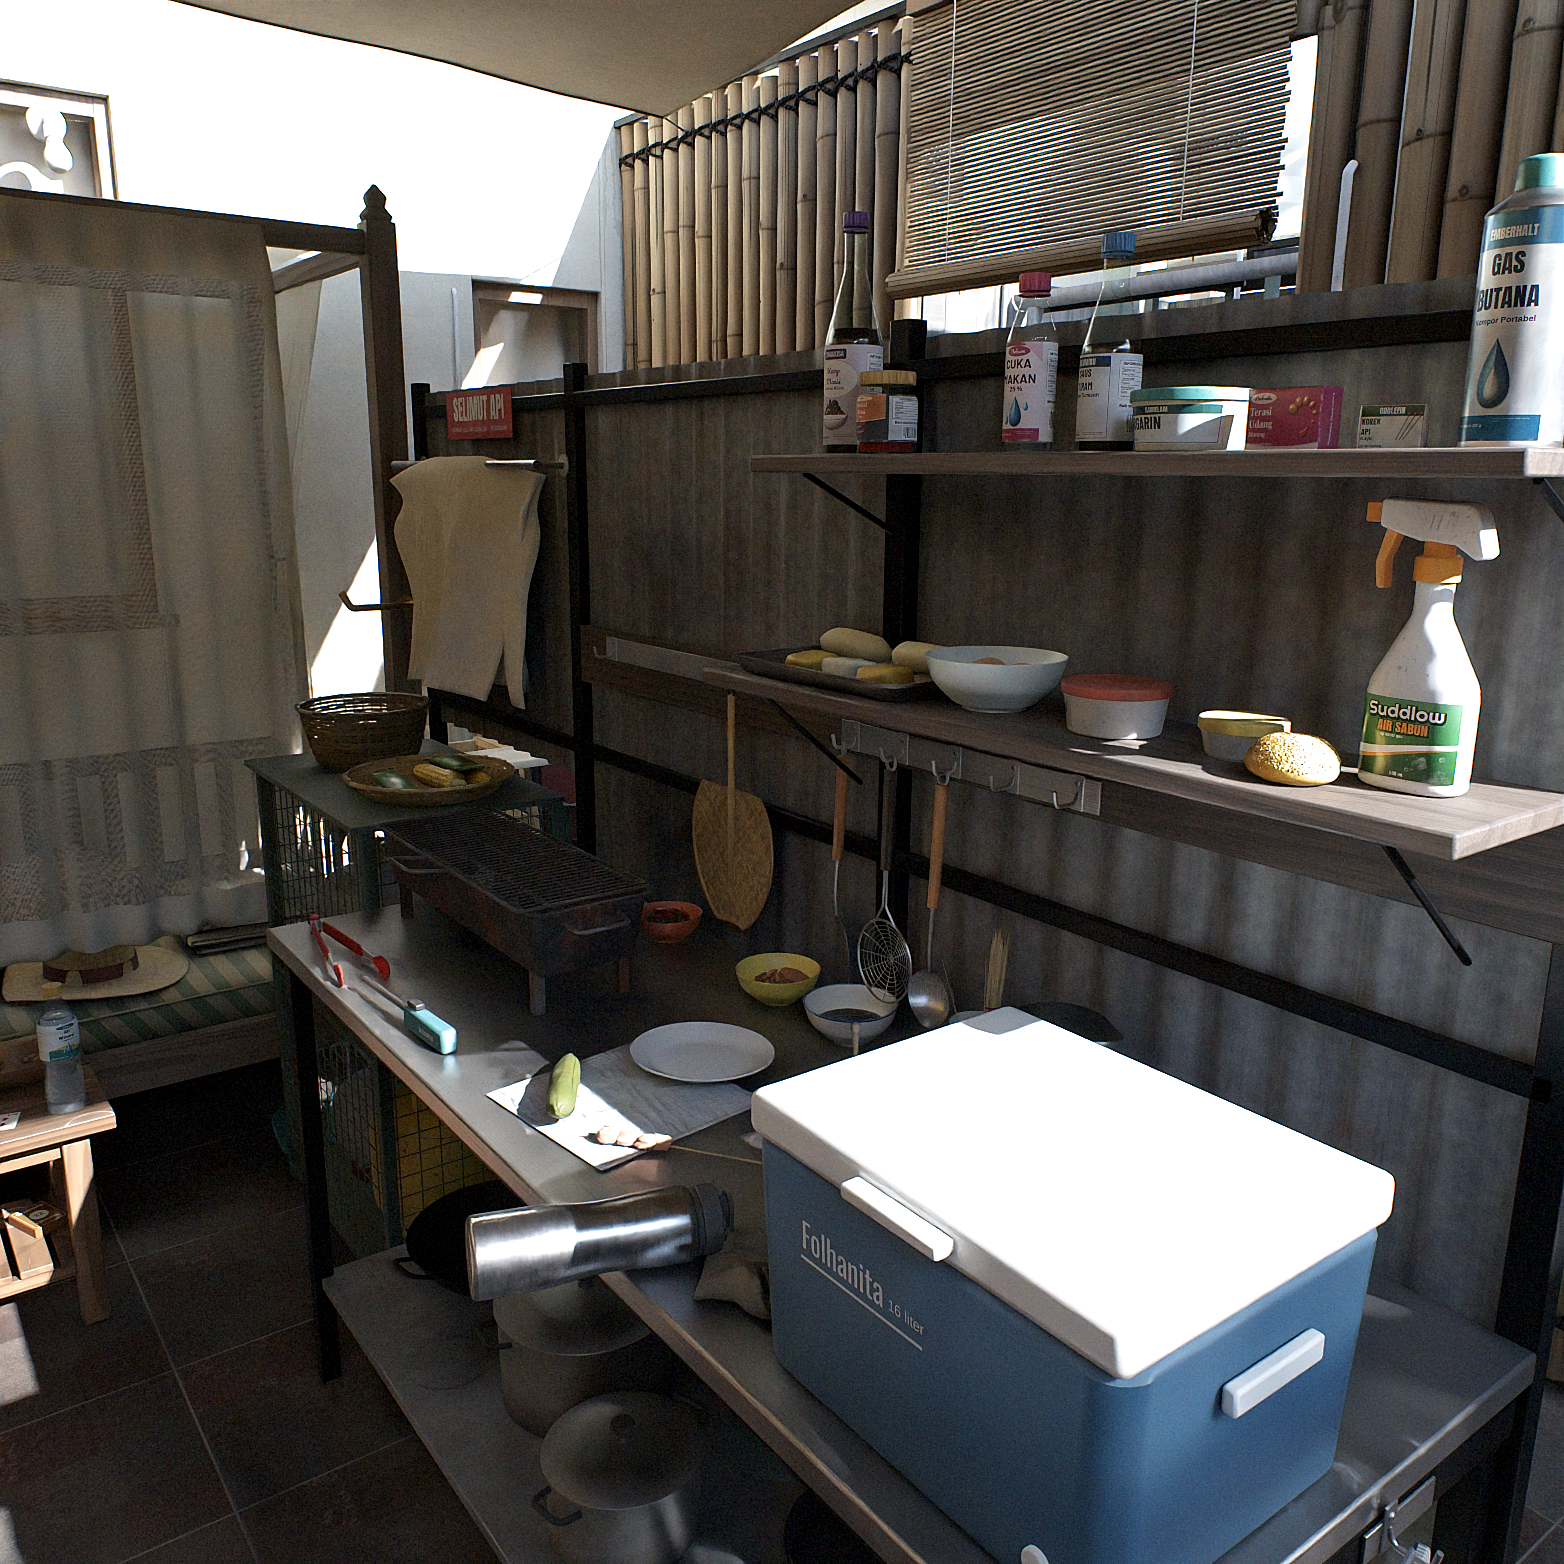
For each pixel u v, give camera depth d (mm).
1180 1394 797
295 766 2640
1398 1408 1033
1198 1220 860
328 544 3797
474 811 2196
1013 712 1347
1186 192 2465
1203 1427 825
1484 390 937
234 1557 1888
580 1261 1152
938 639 1600
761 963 1869
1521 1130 1110
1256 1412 866
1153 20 2474
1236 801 1035
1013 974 1570
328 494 3770
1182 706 1327
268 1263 2588
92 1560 1881
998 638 1528
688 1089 1551
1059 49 2660
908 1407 933
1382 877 1157
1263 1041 1311
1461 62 2091
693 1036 1678
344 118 3606
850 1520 945
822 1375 1021
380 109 3658
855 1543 1667
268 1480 2033
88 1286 2381
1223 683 1293
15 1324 2397
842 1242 966
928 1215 879
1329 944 1232
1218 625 1284
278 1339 2362
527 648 2525
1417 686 993
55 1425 2145
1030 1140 962
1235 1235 844
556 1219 1158
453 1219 2302
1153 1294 782
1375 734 1025
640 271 4087
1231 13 2347
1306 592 1209
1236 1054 1328
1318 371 1169
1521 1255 1101
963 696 1332
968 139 2884
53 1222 2445
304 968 1934
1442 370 1078
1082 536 1399
